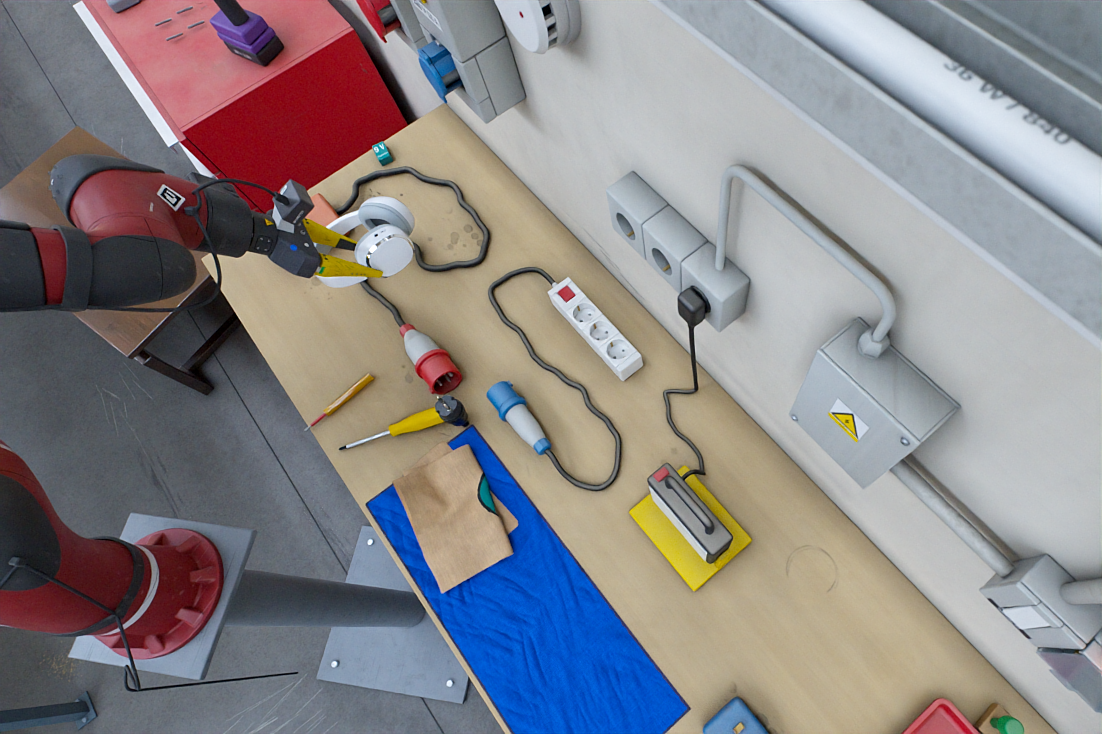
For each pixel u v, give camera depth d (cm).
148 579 83.8
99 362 214.2
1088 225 20.6
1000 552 54.6
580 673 82.2
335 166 151.5
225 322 212.7
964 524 55.5
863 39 23.5
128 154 249.0
